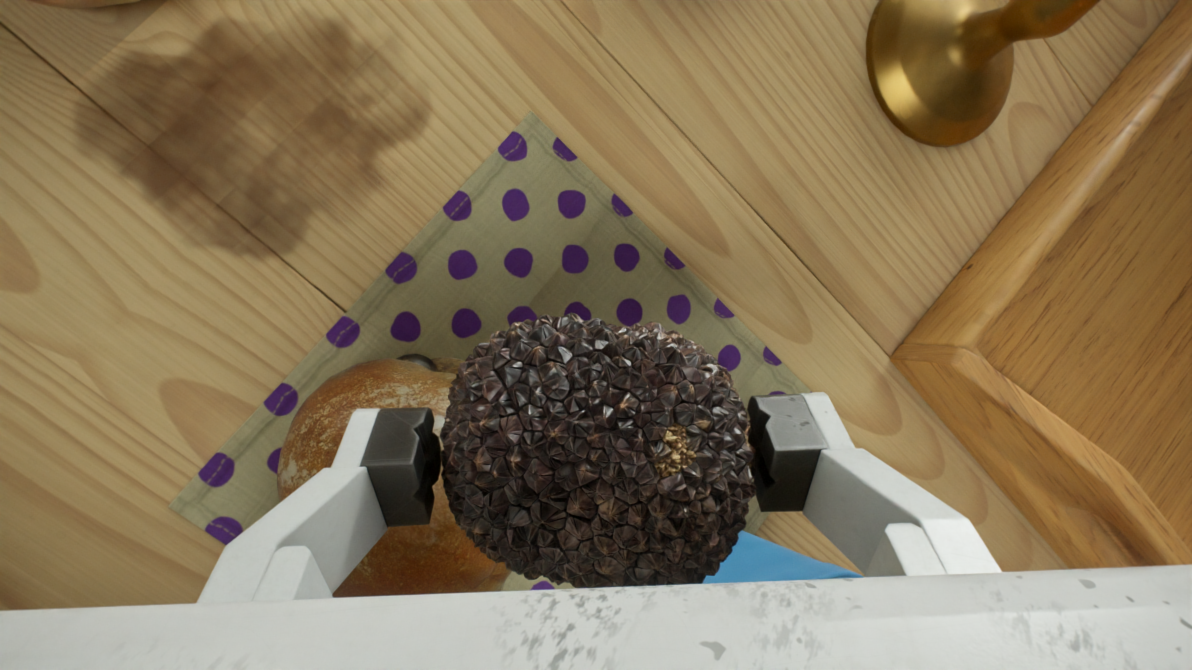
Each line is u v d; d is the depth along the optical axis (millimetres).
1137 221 350
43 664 73
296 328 242
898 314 318
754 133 292
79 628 77
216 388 235
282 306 240
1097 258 343
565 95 267
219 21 231
